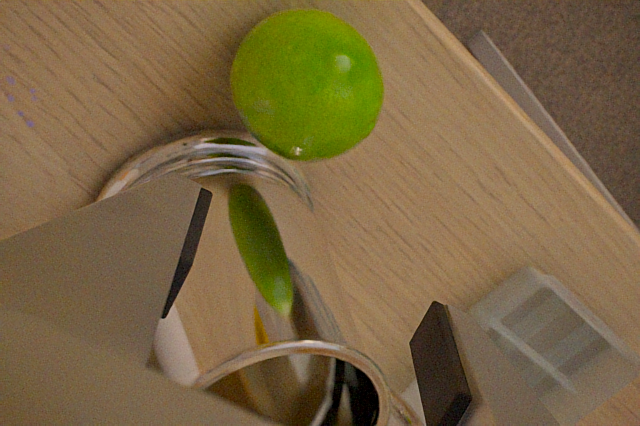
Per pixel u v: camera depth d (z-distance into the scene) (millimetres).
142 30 463
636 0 1541
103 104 478
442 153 547
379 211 557
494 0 1476
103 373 58
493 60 1453
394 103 521
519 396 150
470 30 1493
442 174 554
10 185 489
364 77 441
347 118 440
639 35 1578
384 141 532
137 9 457
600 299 643
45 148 483
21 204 496
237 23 474
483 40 1482
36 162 486
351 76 437
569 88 1599
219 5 466
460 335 163
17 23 446
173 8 461
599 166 1705
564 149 1316
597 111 1639
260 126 446
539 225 594
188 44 473
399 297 596
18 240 116
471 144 548
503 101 539
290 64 435
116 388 57
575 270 622
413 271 588
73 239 124
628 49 1588
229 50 480
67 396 54
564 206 591
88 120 481
